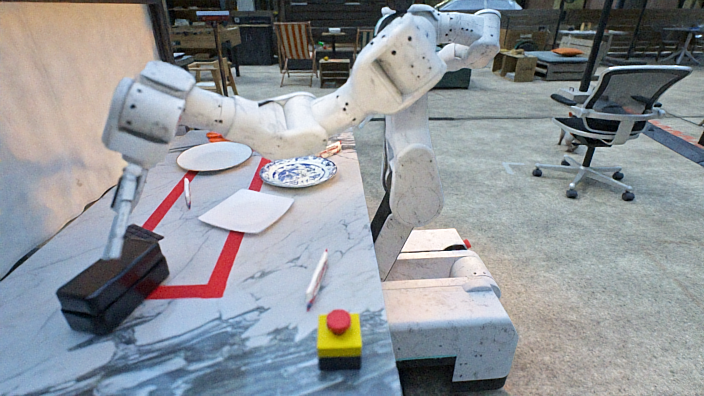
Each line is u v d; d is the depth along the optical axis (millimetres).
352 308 685
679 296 1682
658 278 1794
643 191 2633
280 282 750
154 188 1144
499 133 3848
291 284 745
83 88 1031
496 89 5879
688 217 2308
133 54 1310
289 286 739
